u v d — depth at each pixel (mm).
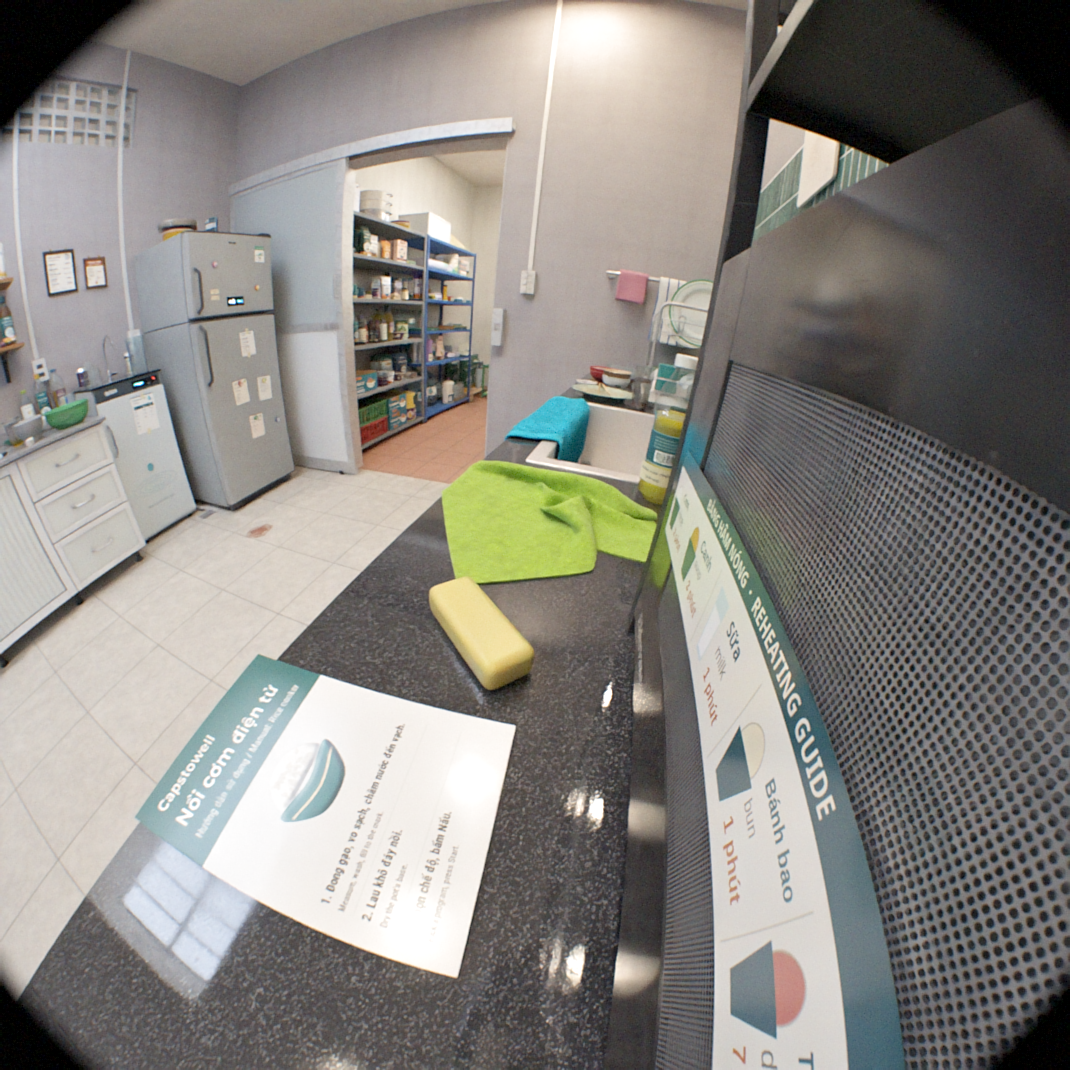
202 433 1735
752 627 93
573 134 1265
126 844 117
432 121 1307
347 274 1959
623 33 889
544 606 343
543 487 503
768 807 62
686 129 1135
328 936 120
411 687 255
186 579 1477
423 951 122
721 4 666
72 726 744
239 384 1786
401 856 160
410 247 3209
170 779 156
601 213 1471
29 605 880
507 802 196
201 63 775
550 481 534
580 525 426
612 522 477
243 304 1616
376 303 2708
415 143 1389
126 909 91
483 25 943
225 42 700
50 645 948
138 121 750
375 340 2743
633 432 1136
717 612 120
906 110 69
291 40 876
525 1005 108
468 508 479
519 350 1949
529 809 194
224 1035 65
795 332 84
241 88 1144
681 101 1055
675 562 190
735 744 85
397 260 2584
